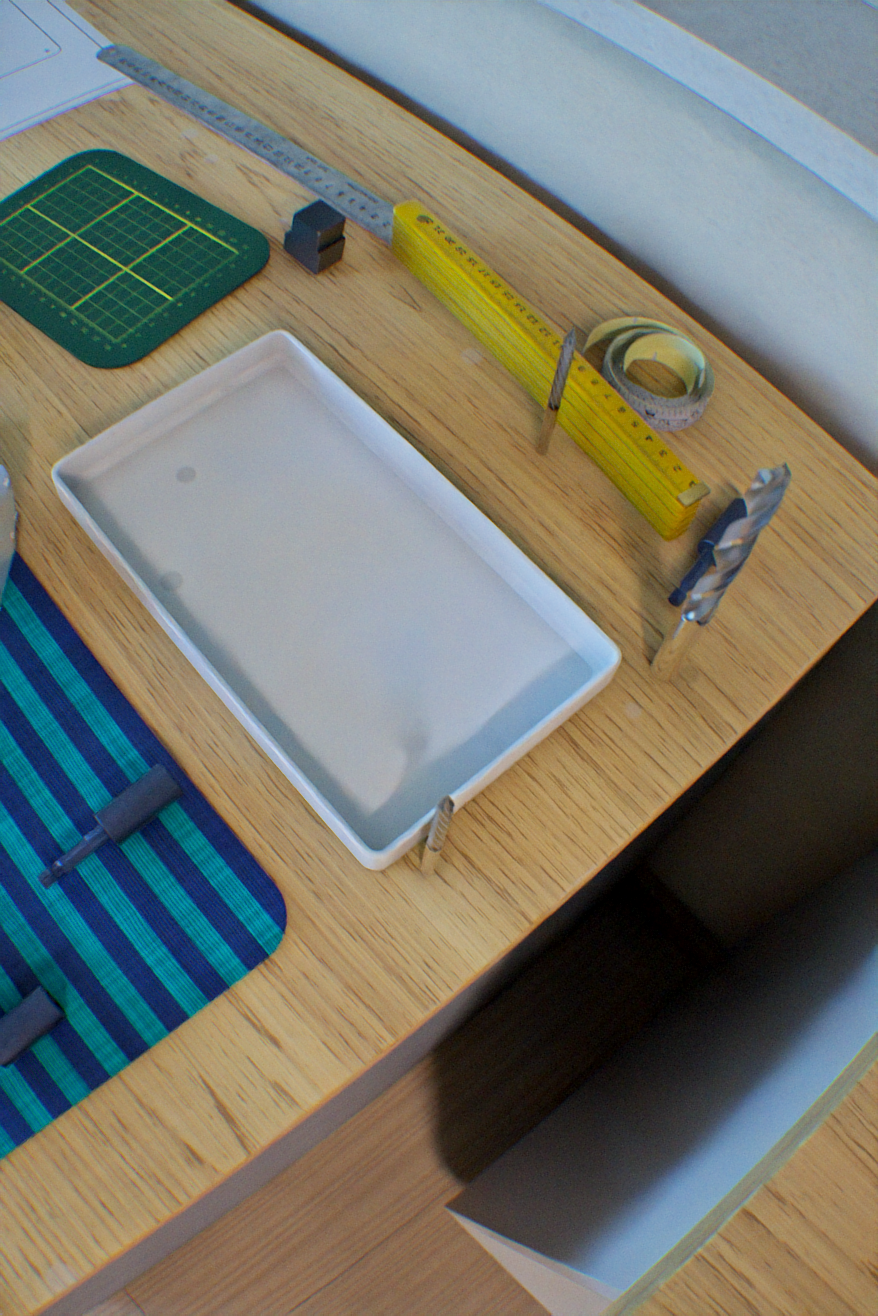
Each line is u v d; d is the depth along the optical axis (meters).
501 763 0.426
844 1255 0.300
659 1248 0.332
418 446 0.519
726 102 0.427
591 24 0.454
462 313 0.551
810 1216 0.307
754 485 0.346
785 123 0.409
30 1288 0.336
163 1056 0.385
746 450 0.535
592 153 0.575
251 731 0.436
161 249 0.569
